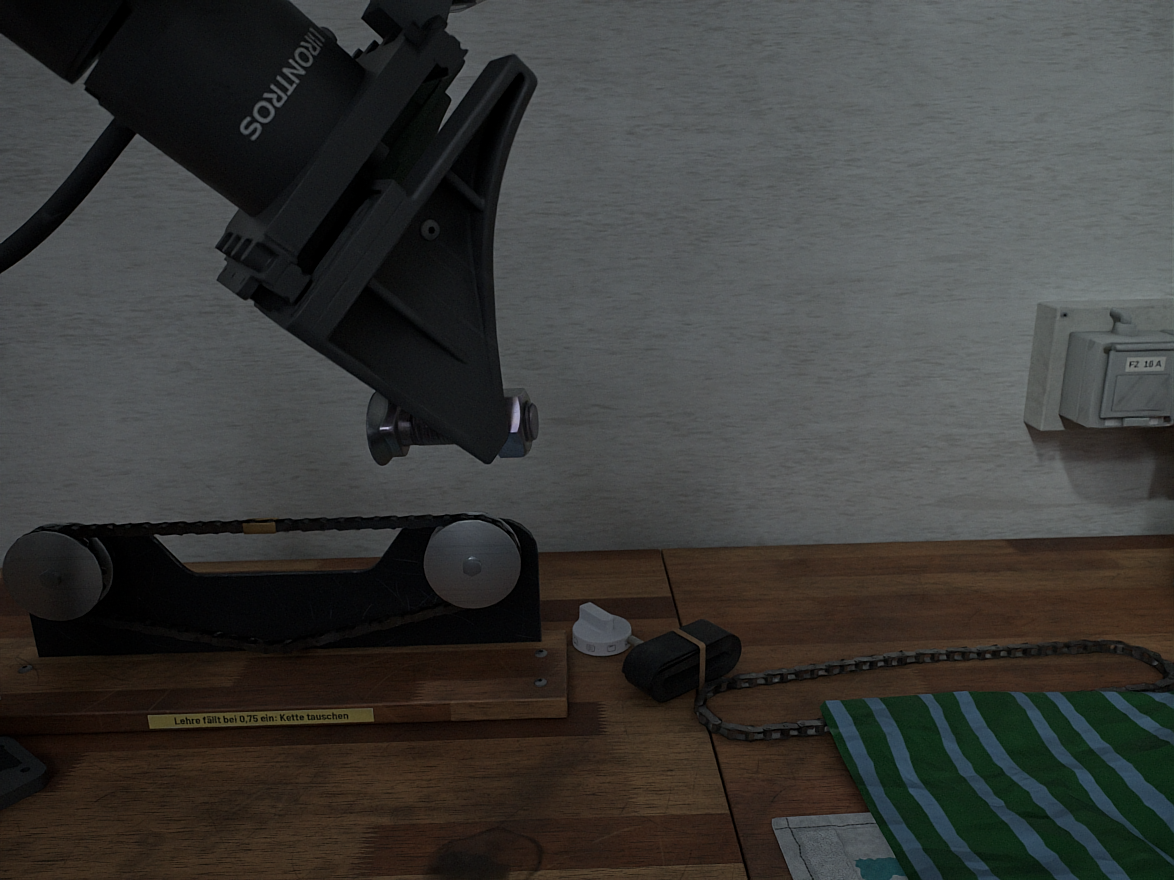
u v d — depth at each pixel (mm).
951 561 903
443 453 936
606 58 831
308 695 662
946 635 764
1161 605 807
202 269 875
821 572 885
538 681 670
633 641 722
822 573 882
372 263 247
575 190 864
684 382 922
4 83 822
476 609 719
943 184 872
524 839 542
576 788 585
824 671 710
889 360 920
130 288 878
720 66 836
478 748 627
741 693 686
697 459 946
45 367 898
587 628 759
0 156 840
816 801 569
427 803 574
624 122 848
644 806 568
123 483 935
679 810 563
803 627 781
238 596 710
